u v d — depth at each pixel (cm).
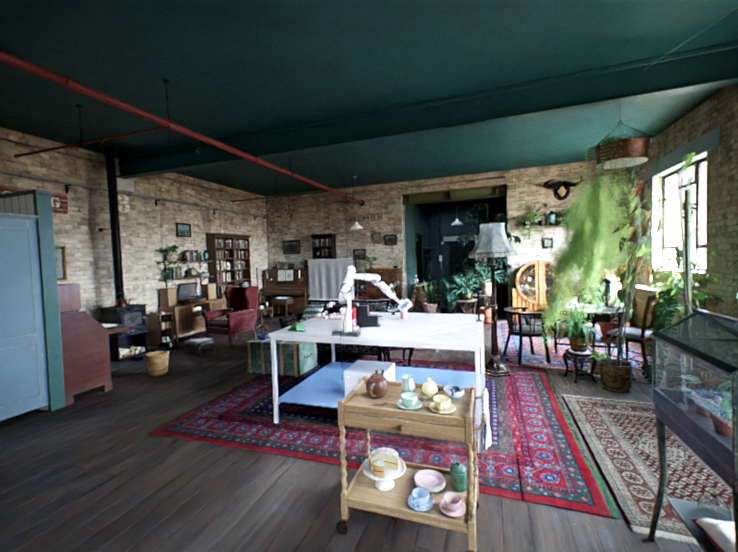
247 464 261.5
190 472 254.8
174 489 236.6
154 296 680.3
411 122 448.7
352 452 270.4
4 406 342.8
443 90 407.3
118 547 190.8
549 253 780.8
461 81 388.1
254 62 338.4
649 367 366.2
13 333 350.0
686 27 312.7
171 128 370.7
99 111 436.2
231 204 886.6
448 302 731.5
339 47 318.7
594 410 329.3
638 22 302.3
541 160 731.5
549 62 357.5
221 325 622.8
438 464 251.4
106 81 366.9
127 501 227.0
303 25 288.0
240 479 244.0
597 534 187.8
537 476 235.0
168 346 651.2
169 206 716.5
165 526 204.0
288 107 437.9
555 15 288.0
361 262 930.8
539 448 268.4
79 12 268.8
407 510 178.8
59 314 382.9
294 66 347.1
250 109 440.5
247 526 200.9
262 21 282.0
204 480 244.6
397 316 387.2
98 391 429.3
